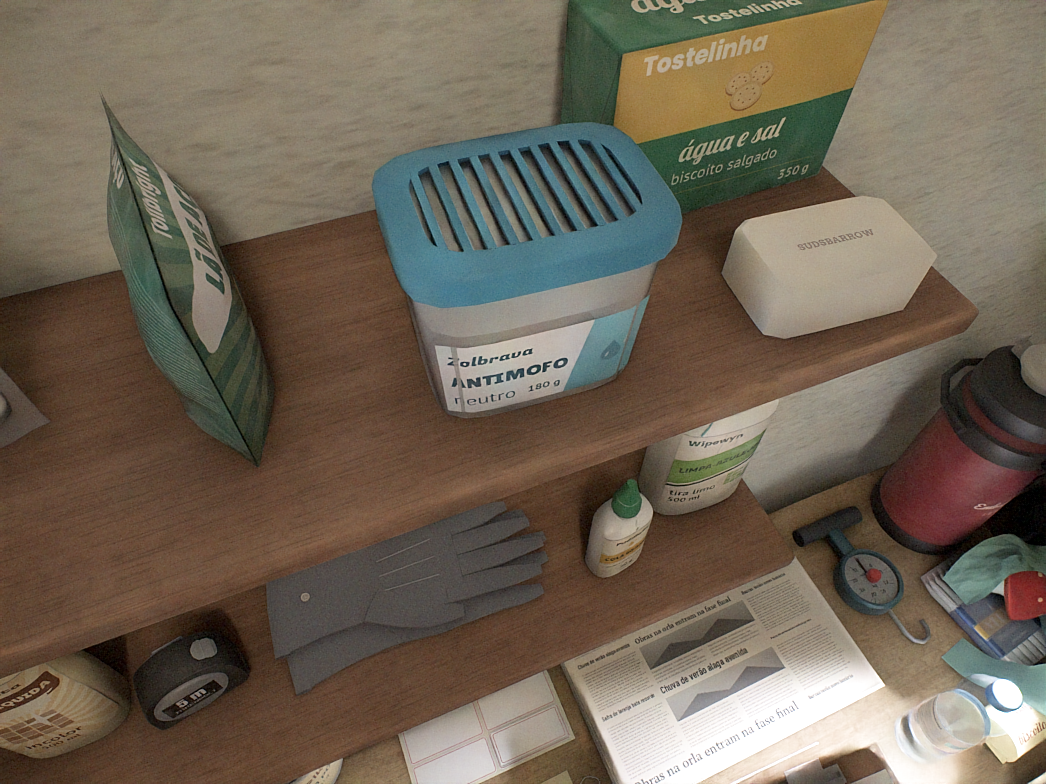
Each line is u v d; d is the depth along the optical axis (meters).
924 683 0.984
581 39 0.374
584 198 0.290
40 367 0.363
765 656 0.962
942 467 0.974
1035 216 0.816
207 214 0.410
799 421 0.997
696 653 0.962
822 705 0.926
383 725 0.568
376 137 0.416
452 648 0.606
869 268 0.369
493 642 0.610
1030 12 0.557
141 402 0.351
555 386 0.343
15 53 0.316
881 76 0.544
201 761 0.550
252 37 0.349
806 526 1.098
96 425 0.342
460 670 0.595
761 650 0.967
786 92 0.405
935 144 0.637
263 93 0.371
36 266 0.393
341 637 0.602
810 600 1.011
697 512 0.690
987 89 0.608
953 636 1.025
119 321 0.383
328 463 0.332
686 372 0.371
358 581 0.622
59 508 0.315
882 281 0.370
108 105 0.347
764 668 0.952
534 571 0.633
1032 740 0.896
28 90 0.329
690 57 0.359
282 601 0.609
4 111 0.332
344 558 0.635
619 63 0.347
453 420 0.349
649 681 0.939
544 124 0.455
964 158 0.672
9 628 0.283
